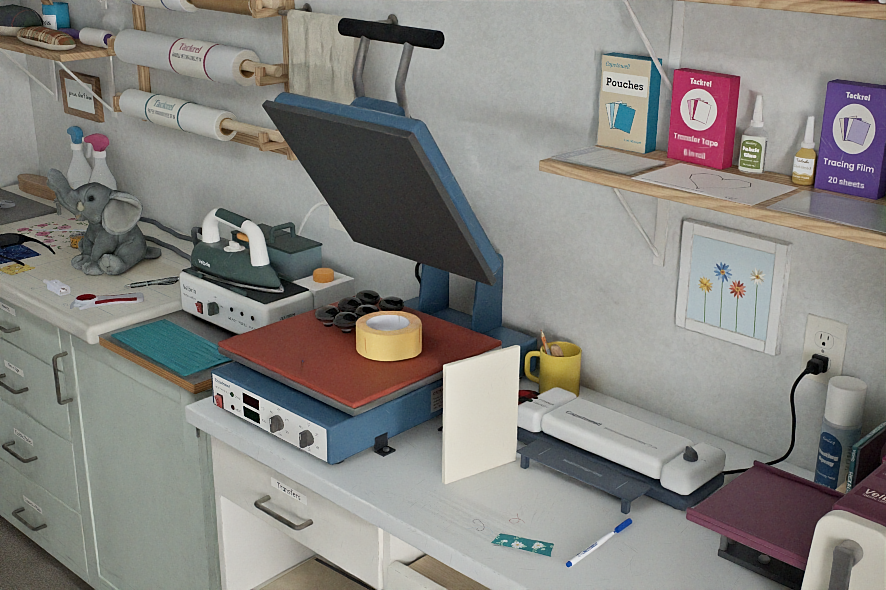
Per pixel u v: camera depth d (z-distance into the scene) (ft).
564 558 5.517
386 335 6.622
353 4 7.987
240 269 7.984
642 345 6.979
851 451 5.921
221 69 8.587
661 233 6.640
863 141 5.520
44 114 11.521
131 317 8.287
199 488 7.779
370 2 7.865
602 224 6.956
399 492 6.088
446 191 6.289
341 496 6.122
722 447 6.598
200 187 9.899
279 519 6.573
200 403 7.077
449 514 5.885
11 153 11.624
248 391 6.645
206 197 9.874
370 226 7.215
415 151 6.031
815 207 5.399
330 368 6.599
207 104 9.512
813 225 5.225
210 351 7.806
